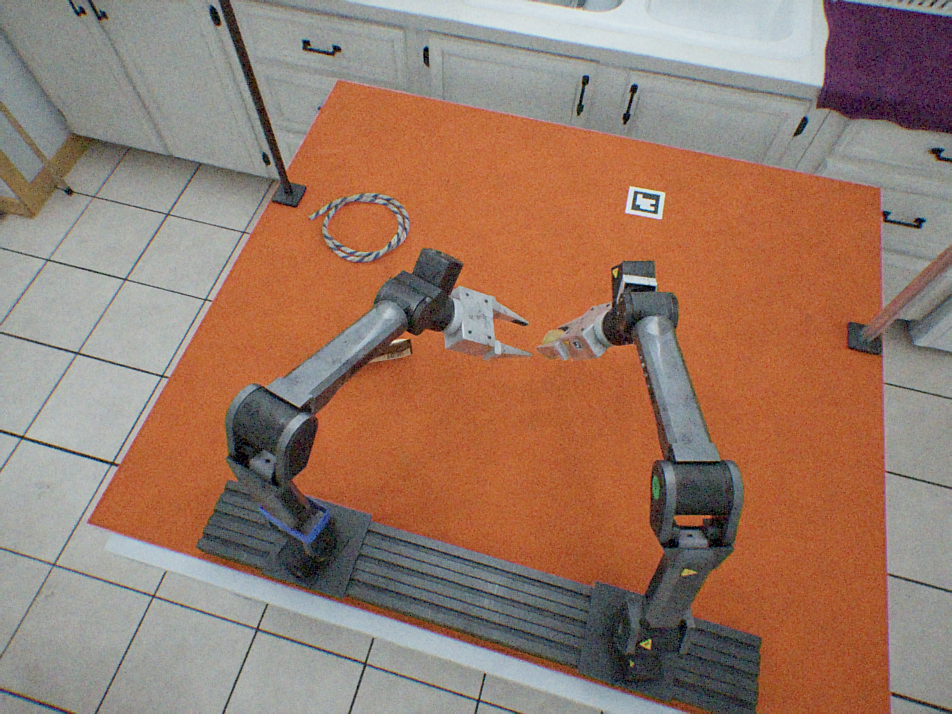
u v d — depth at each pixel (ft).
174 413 4.060
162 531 3.713
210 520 3.609
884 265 6.593
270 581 3.610
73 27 6.921
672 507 2.296
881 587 3.568
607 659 3.257
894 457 6.786
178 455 3.929
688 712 3.282
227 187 8.561
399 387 4.145
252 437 2.362
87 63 7.327
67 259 8.003
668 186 4.951
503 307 3.664
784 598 3.540
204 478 3.861
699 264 4.603
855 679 3.354
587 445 3.958
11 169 7.834
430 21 5.557
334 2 5.661
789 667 3.380
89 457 6.793
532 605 3.398
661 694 3.184
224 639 5.957
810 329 4.348
